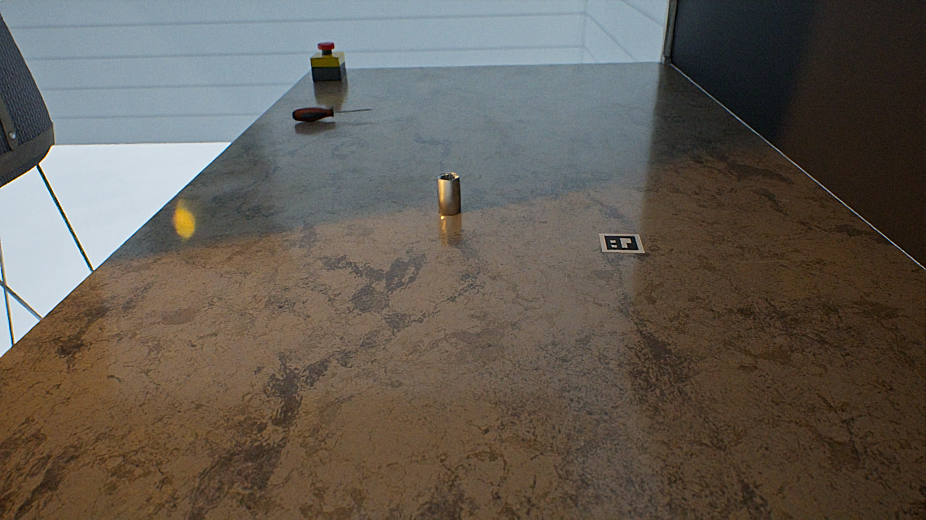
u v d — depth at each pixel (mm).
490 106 1245
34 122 877
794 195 827
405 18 3007
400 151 1024
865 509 399
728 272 659
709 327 575
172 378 532
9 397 516
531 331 577
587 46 2958
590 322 587
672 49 1517
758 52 1044
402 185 896
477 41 3048
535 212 803
